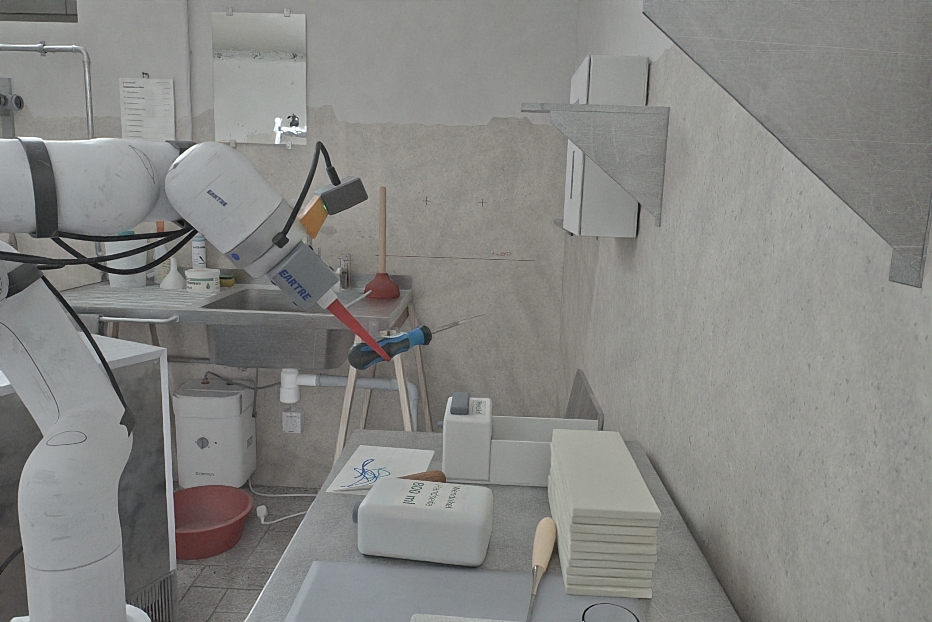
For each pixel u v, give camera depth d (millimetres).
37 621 616
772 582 666
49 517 593
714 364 860
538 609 699
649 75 1289
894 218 446
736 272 795
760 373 714
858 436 523
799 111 437
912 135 437
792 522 628
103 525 621
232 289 2559
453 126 2603
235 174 596
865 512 510
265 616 675
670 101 1126
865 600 505
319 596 709
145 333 2789
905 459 464
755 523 713
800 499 614
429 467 1045
